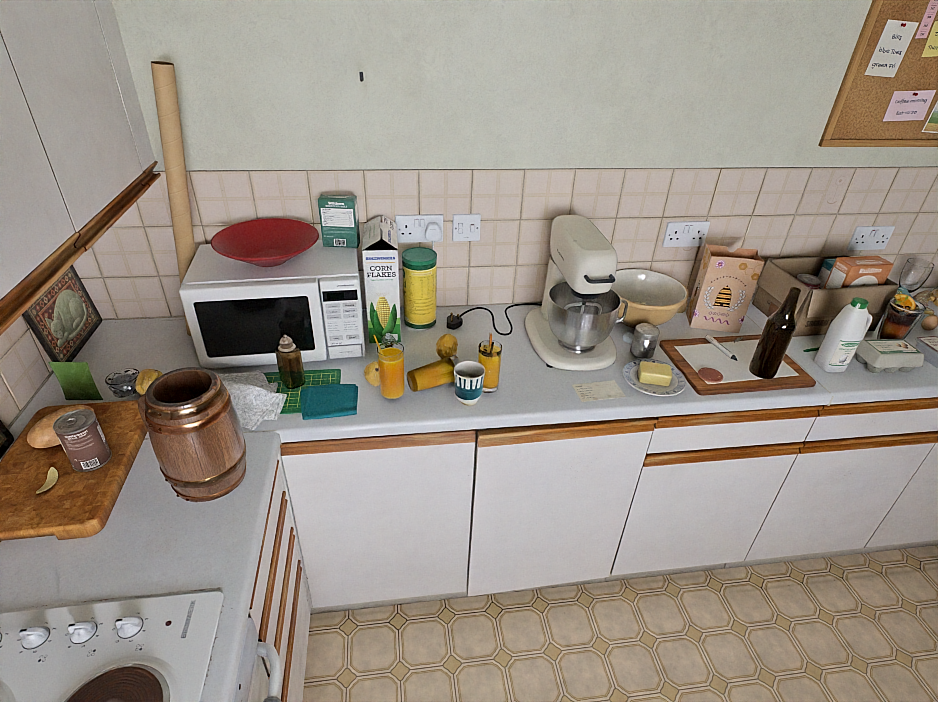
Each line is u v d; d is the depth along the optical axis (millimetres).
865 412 1642
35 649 907
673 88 1603
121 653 907
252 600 1090
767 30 1551
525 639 1889
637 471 1653
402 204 1674
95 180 1194
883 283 1782
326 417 1401
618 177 1723
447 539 1706
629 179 1731
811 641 1919
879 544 2078
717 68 1590
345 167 1598
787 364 1650
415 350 1668
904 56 1635
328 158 1578
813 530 1963
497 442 1483
